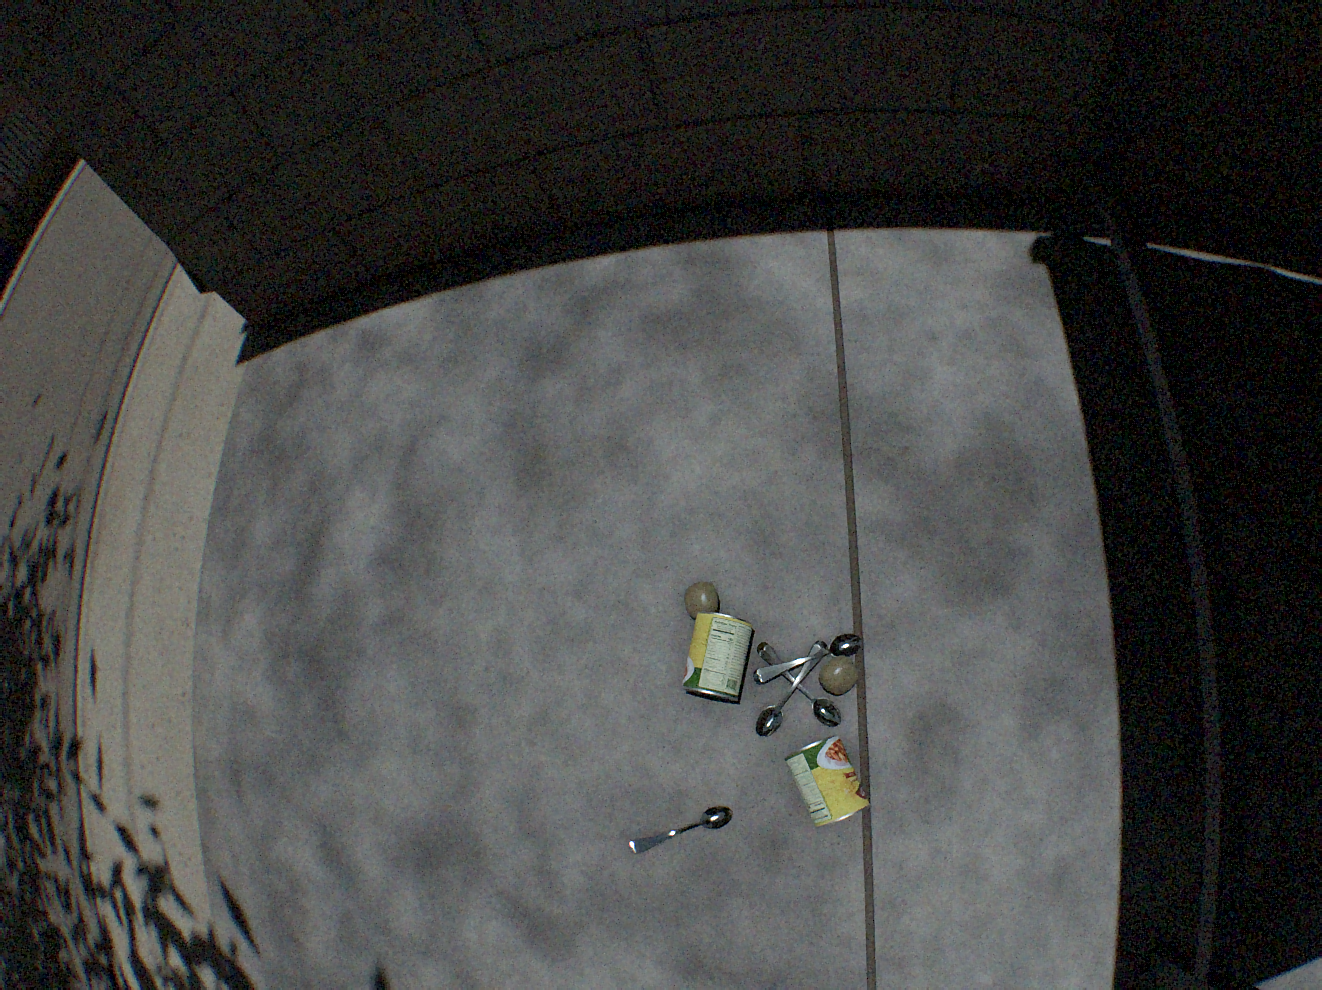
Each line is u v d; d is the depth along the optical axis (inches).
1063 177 42.63
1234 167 37.23
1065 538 39.72
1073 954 34.10
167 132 20.24
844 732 37.94
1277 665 37.10
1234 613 29.51
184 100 18.70
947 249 44.77
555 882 36.60
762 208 46.39
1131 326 42.85
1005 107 36.15
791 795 37.30
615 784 37.84
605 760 38.17
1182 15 24.52
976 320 43.29
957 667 38.41
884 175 43.68
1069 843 35.74
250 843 37.36
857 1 28.17
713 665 36.19
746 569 40.25
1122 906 34.56
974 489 40.66
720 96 35.55
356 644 40.51
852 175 43.70
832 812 34.21
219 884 36.46
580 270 46.03
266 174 30.32
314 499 43.34
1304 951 32.16
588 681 39.24
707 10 28.28
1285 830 34.56
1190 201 42.42
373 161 34.00
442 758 38.54
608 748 38.32
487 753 38.52
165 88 16.41
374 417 44.49
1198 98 31.41
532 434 43.05
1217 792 27.96
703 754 38.02
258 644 40.99
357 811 37.88
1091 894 34.91
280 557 42.48
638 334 44.29
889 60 32.79
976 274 44.18
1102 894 34.85
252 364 47.62
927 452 41.31
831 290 44.32
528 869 36.82
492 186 40.33
